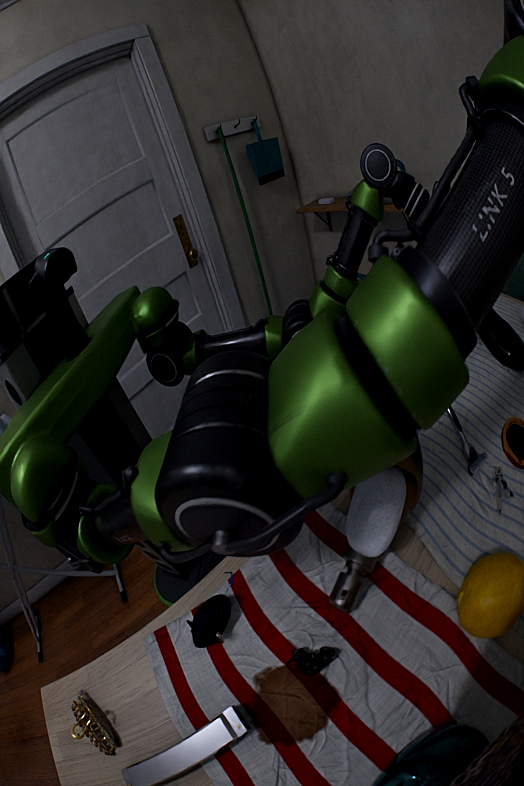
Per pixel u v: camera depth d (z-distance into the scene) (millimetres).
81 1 448
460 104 383
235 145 1168
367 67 642
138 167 1021
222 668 194
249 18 865
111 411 638
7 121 578
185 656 214
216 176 1171
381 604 176
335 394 100
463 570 138
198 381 175
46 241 889
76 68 644
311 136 1165
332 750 89
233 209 1279
